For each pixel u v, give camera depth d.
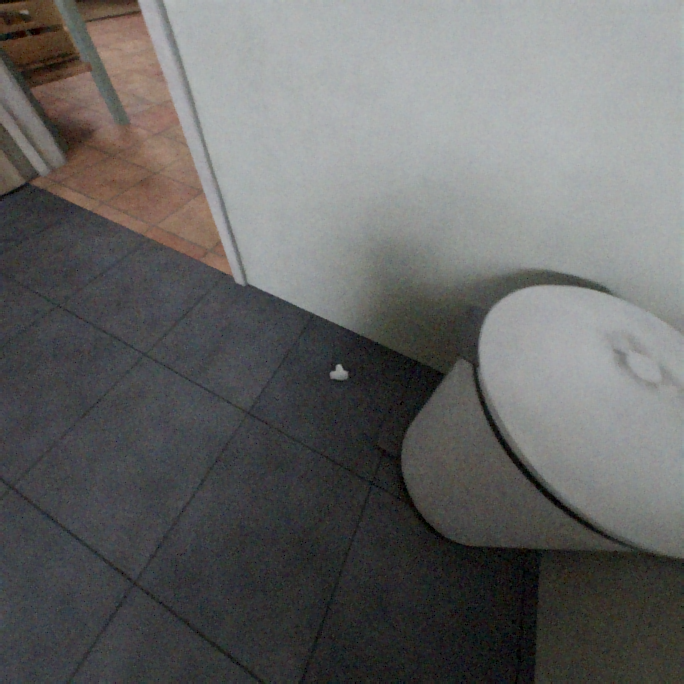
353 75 0.336
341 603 0.436
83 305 0.699
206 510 0.488
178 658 0.393
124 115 1.201
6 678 0.372
